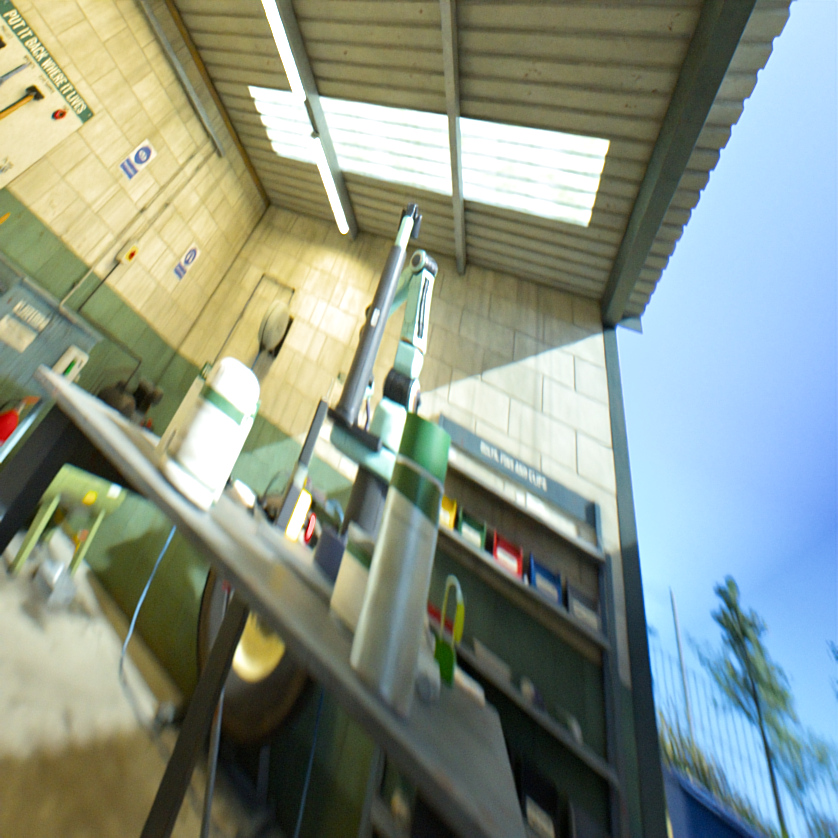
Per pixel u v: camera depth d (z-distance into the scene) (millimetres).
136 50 2982
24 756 1316
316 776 1900
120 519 2740
